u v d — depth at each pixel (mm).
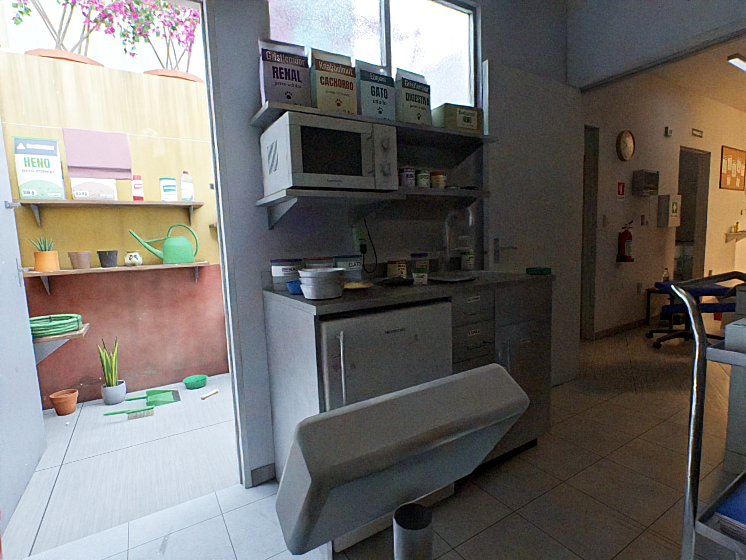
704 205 5136
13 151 2496
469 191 2005
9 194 1978
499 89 2196
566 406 2423
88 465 1967
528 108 2344
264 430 1753
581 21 2587
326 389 1235
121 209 2828
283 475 242
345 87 1637
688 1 2096
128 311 2901
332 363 1231
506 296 1673
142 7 2818
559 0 2610
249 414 1711
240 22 1566
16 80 2477
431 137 1911
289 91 1523
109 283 2825
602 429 2123
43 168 2434
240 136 1600
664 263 4562
